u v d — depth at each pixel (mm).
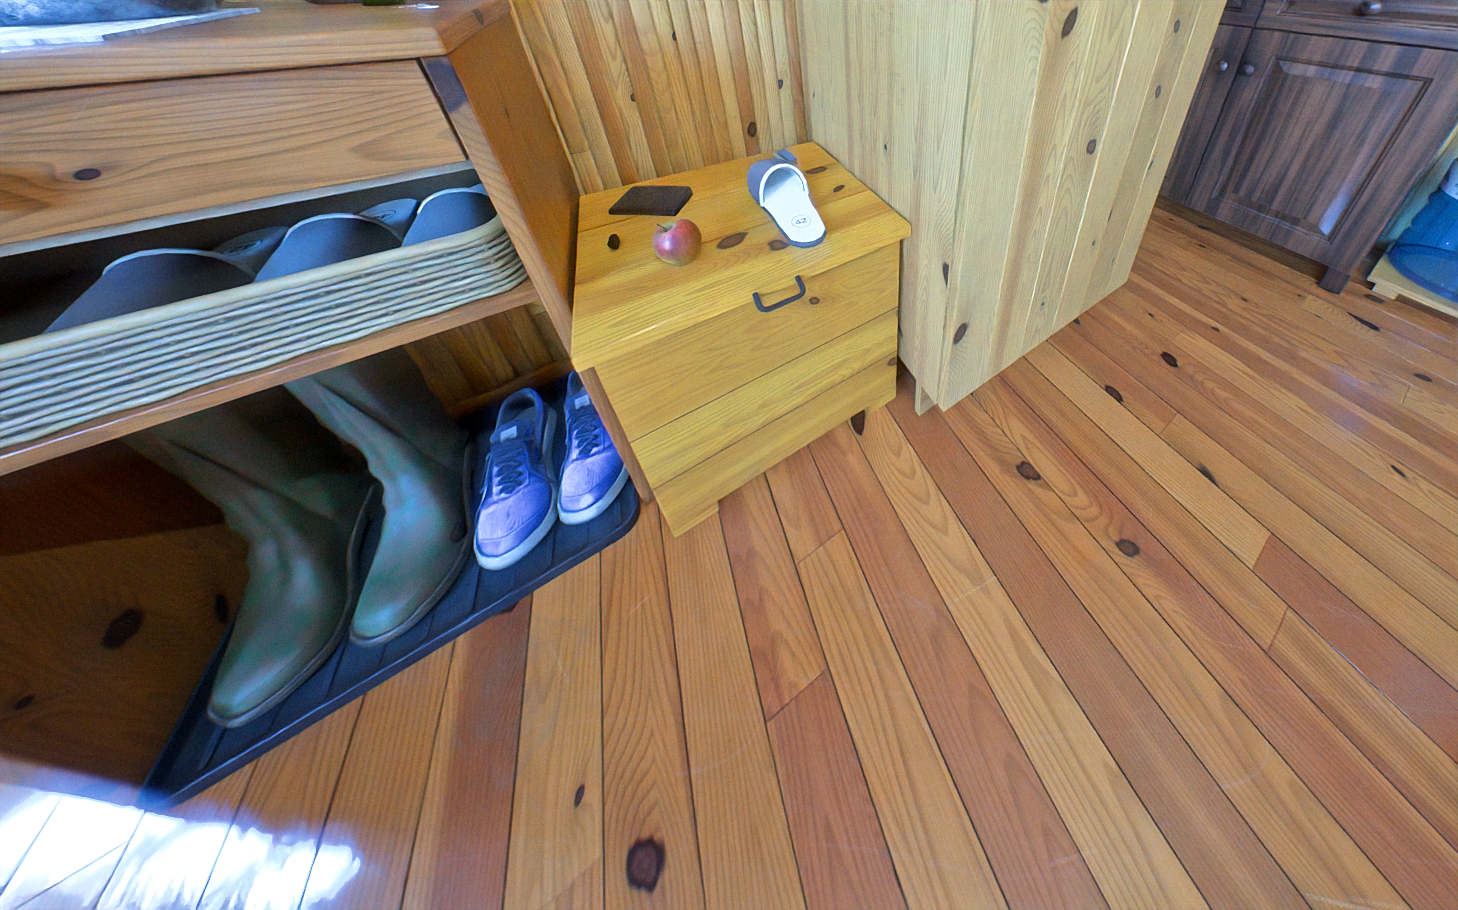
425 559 594
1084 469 753
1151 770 474
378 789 460
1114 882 417
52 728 407
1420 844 436
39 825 440
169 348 347
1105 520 685
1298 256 1296
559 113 731
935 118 552
